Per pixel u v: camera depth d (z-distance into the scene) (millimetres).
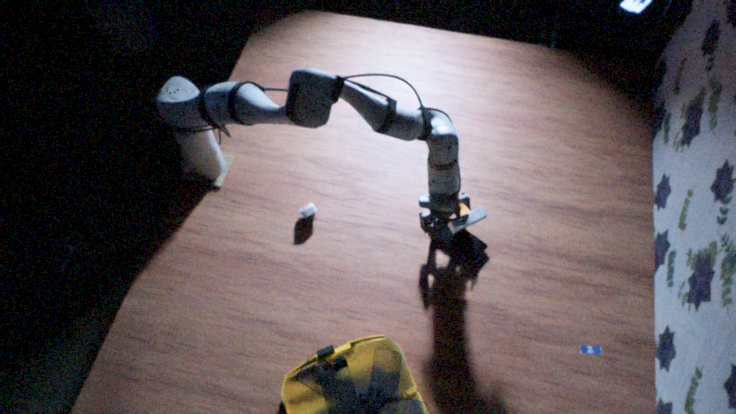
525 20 3132
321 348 1345
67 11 3243
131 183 2646
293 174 1593
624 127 1652
